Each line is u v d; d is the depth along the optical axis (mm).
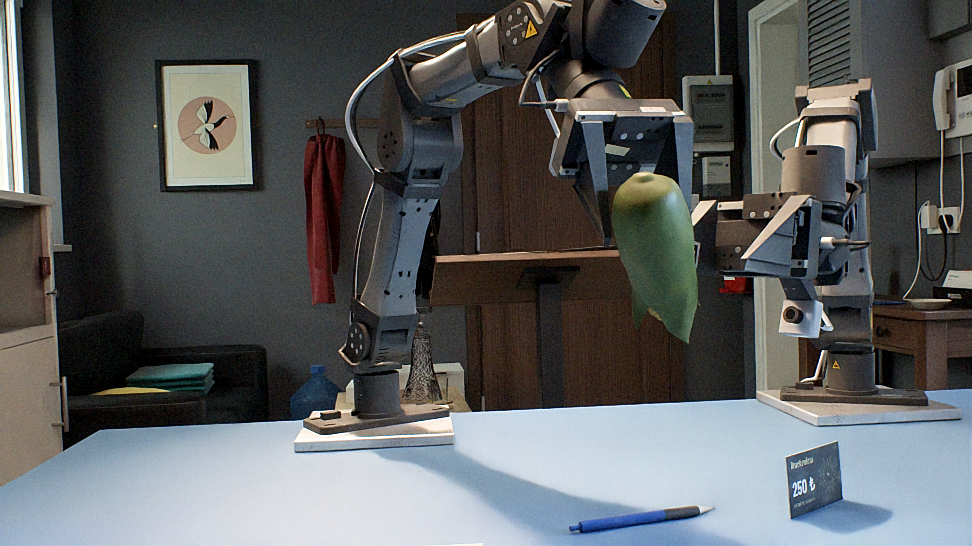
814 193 857
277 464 1005
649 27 758
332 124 4094
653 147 754
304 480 931
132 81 4007
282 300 4111
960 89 2586
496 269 1838
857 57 2710
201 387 3502
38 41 3722
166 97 4018
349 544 723
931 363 2358
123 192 4019
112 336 3366
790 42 4065
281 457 1039
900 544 682
